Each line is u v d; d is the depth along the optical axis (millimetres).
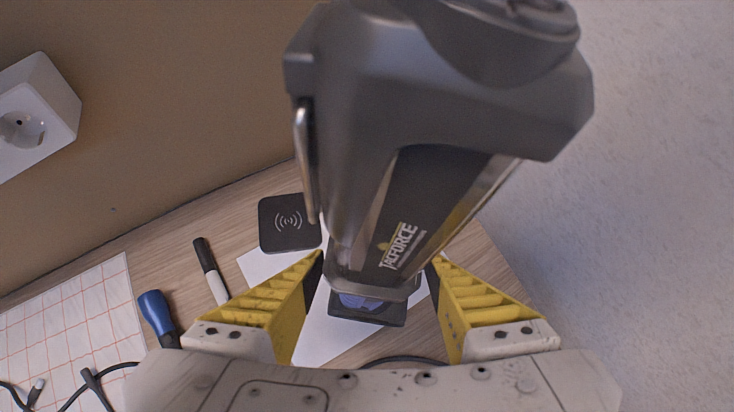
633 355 274
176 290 317
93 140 213
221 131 317
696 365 187
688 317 196
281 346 104
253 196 396
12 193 176
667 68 162
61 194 224
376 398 61
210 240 357
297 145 64
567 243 352
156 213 354
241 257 351
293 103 61
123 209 307
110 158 242
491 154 58
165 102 241
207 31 211
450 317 115
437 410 56
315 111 61
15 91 104
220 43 228
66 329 253
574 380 56
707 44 123
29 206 200
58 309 262
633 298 265
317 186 94
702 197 166
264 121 345
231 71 261
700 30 124
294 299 128
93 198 261
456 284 137
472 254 388
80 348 247
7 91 101
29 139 139
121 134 232
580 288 349
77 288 284
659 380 236
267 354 89
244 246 359
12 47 107
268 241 359
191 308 309
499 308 103
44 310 255
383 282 166
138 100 219
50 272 298
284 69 50
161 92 229
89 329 263
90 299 282
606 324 314
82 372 219
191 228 360
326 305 336
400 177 71
